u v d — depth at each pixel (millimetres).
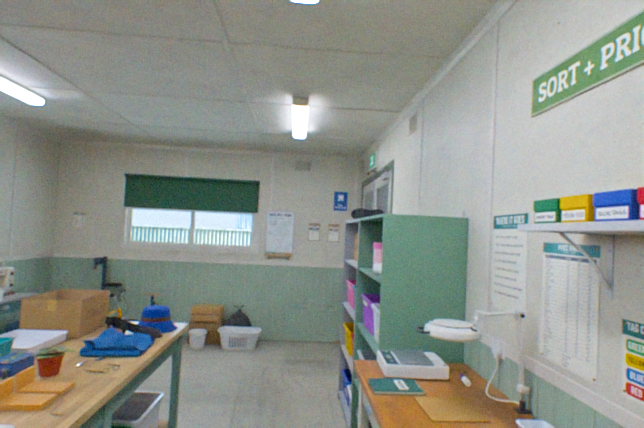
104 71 3154
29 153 5242
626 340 1191
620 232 1046
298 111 3676
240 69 2977
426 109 3186
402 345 2261
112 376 1918
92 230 5885
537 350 1614
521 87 1824
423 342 2268
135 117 4465
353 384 3108
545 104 1622
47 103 4103
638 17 1199
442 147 2787
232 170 6034
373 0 2027
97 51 2793
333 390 4200
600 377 1286
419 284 2276
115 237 5907
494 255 1986
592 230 1028
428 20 2190
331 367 4909
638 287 1161
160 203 5941
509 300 1831
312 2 1927
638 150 1184
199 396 3907
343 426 3433
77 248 5872
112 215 5913
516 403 1738
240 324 5712
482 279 2105
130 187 5924
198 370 4607
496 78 2059
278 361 5042
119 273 5894
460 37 2359
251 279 6005
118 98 3816
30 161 5268
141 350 2247
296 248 6061
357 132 4655
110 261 5890
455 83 2610
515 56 1890
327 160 6124
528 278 1696
